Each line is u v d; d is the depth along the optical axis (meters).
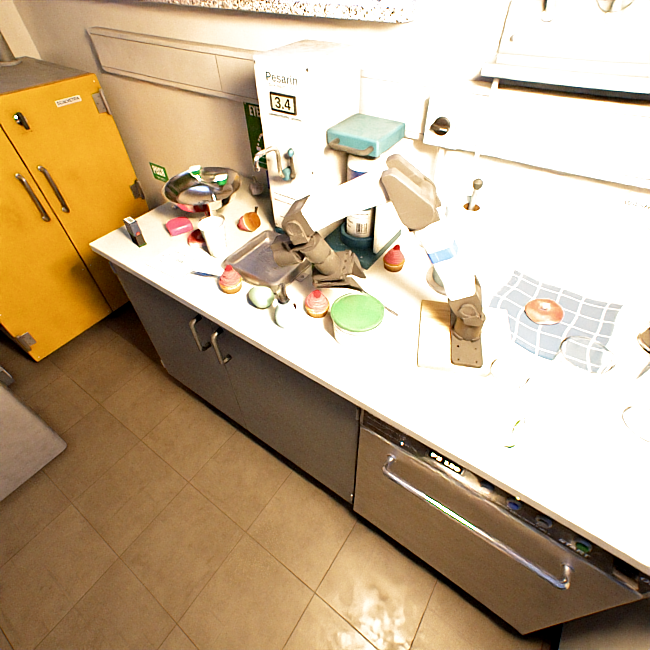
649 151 0.795
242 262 1.194
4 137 1.559
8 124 1.553
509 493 0.751
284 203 1.188
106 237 1.327
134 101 1.796
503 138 0.936
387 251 1.218
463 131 0.967
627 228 0.934
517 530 0.812
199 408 1.862
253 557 1.407
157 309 1.379
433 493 0.940
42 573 1.400
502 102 0.893
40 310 1.929
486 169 1.046
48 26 1.845
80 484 1.619
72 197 1.845
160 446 1.728
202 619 1.287
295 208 0.802
